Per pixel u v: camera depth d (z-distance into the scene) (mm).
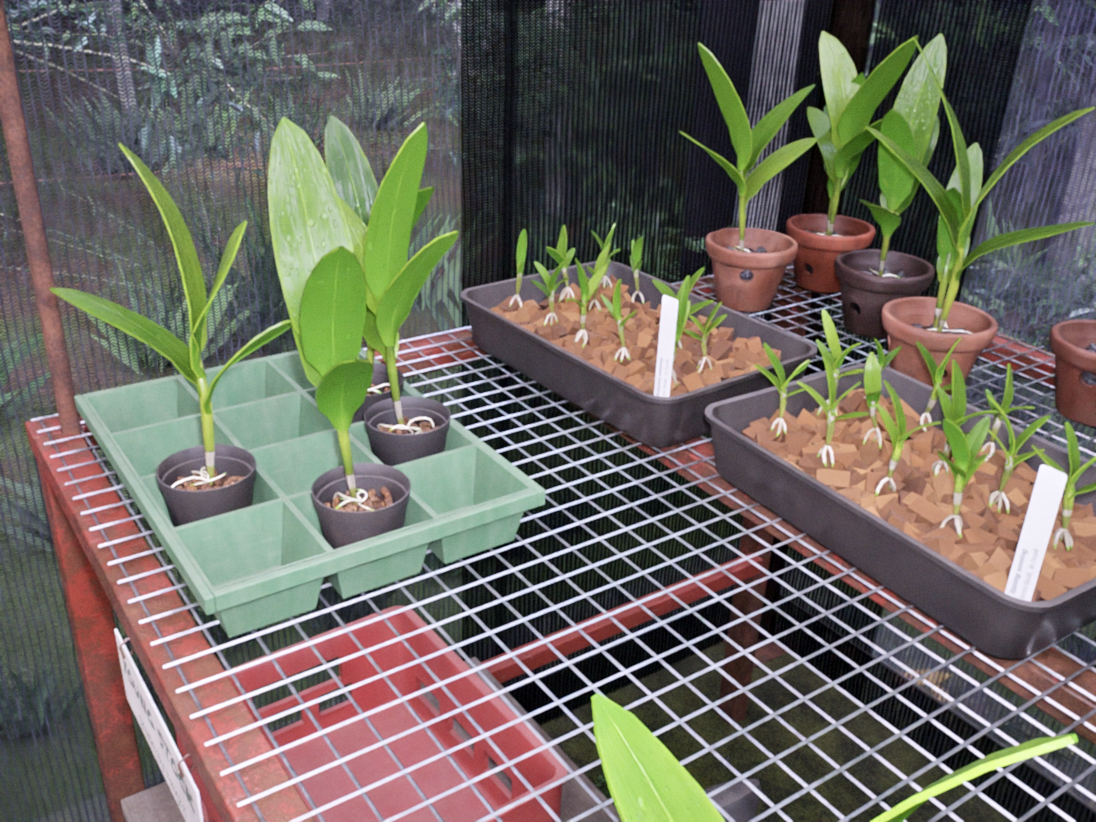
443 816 1055
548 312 1065
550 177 1291
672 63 1319
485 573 1482
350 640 1124
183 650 646
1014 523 742
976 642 661
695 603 1799
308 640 654
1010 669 651
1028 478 789
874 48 1444
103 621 983
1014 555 683
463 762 1114
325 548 661
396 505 680
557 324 1029
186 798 616
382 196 711
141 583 705
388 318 763
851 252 1159
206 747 575
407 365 1034
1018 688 672
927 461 807
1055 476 605
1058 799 1478
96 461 839
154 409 870
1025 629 633
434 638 1109
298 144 667
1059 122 857
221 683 621
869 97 1138
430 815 1055
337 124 823
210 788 567
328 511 672
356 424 813
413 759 1122
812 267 1255
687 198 1423
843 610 1741
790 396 887
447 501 784
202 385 699
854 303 1140
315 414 838
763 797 554
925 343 956
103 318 667
